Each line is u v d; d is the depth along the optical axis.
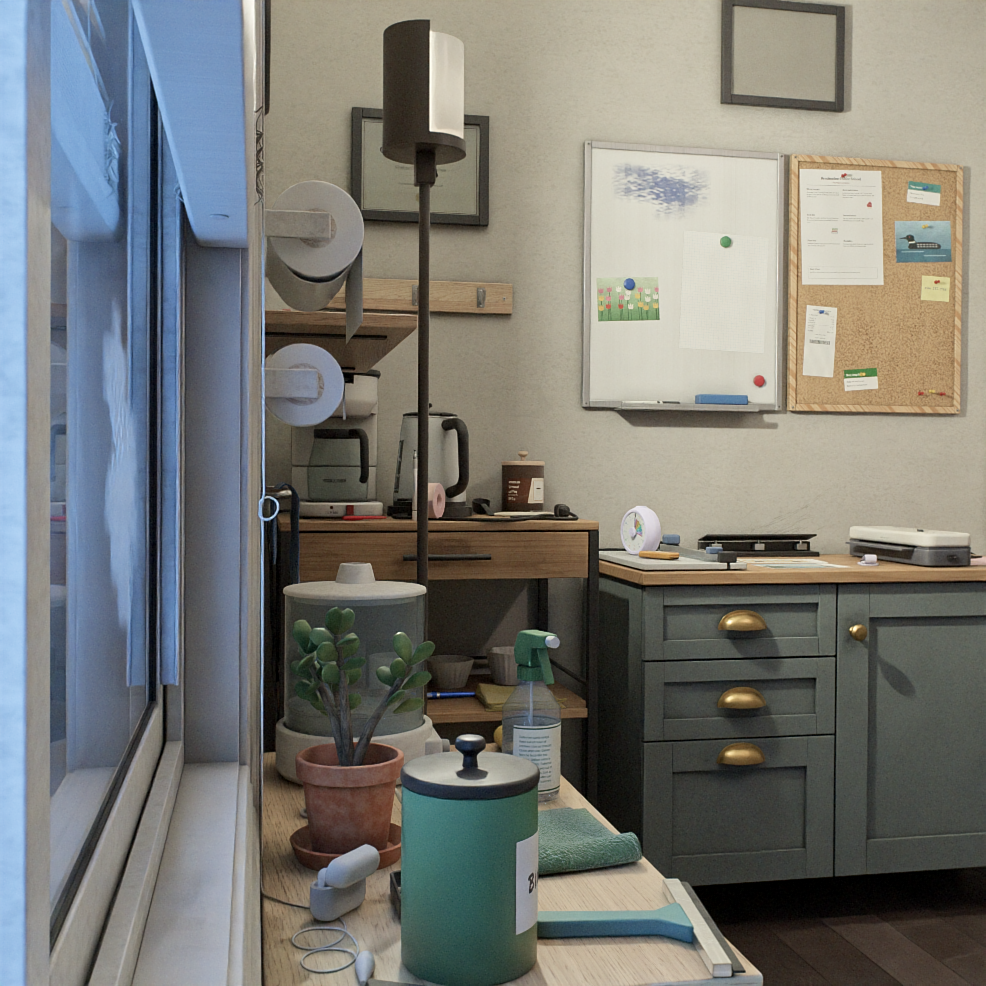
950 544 2.446
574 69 2.701
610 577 2.497
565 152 2.700
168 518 0.951
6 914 0.392
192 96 0.595
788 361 2.809
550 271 2.697
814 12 2.795
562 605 2.715
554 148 2.695
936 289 2.879
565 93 2.698
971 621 2.428
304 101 2.581
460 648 2.669
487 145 2.641
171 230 0.948
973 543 2.924
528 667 1.248
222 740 1.015
